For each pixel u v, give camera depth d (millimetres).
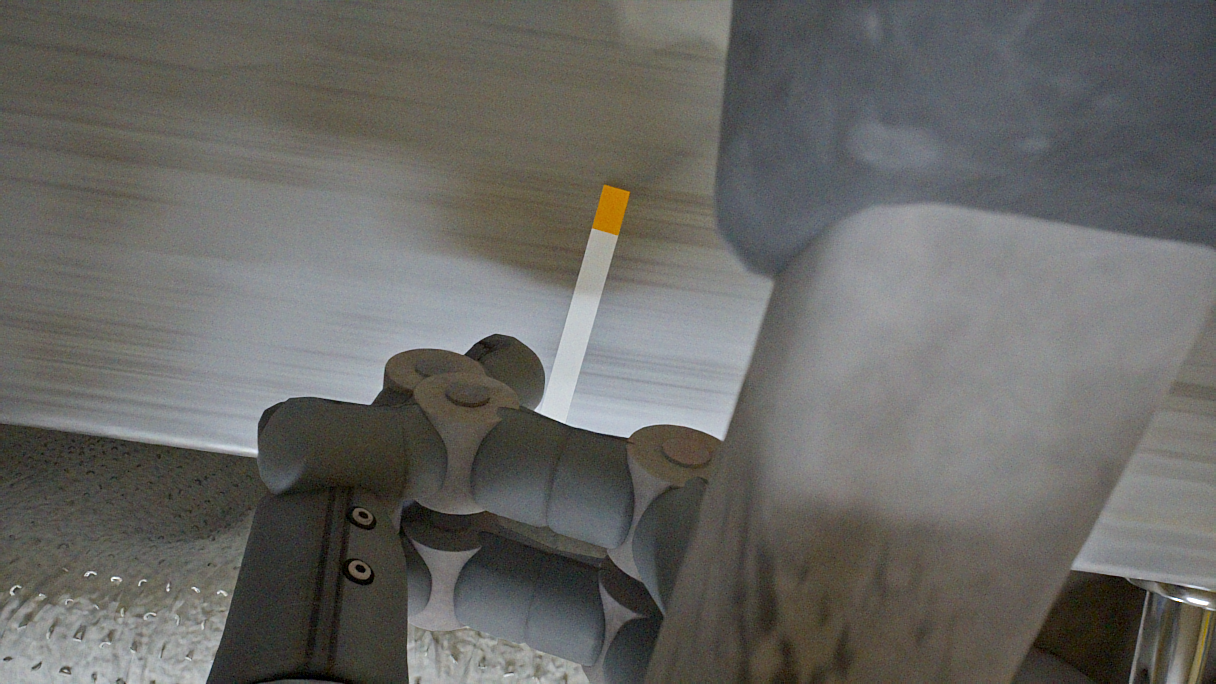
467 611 119
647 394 208
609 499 108
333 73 200
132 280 202
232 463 341
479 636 221
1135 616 1138
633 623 113
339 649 84
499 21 200
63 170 200
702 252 205
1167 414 211
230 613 93
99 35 198
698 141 203
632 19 200
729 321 207
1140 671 233
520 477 110
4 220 200
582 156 203
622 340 206
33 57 198
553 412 206
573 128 202
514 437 111
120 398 204
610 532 110
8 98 198
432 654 216
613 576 118
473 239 204
